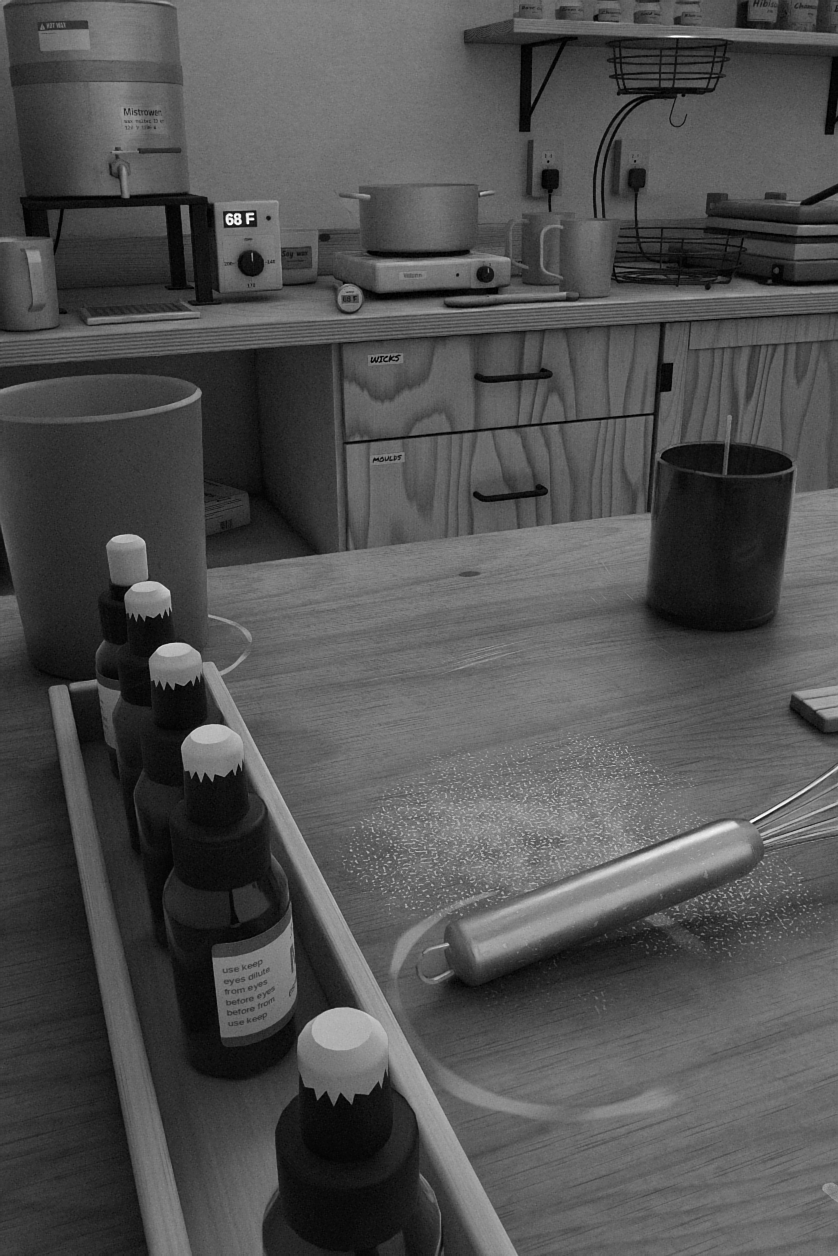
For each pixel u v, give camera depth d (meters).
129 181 1.752
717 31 2.154
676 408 1.997
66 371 2.166
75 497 0.501
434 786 0.454
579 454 1.969
